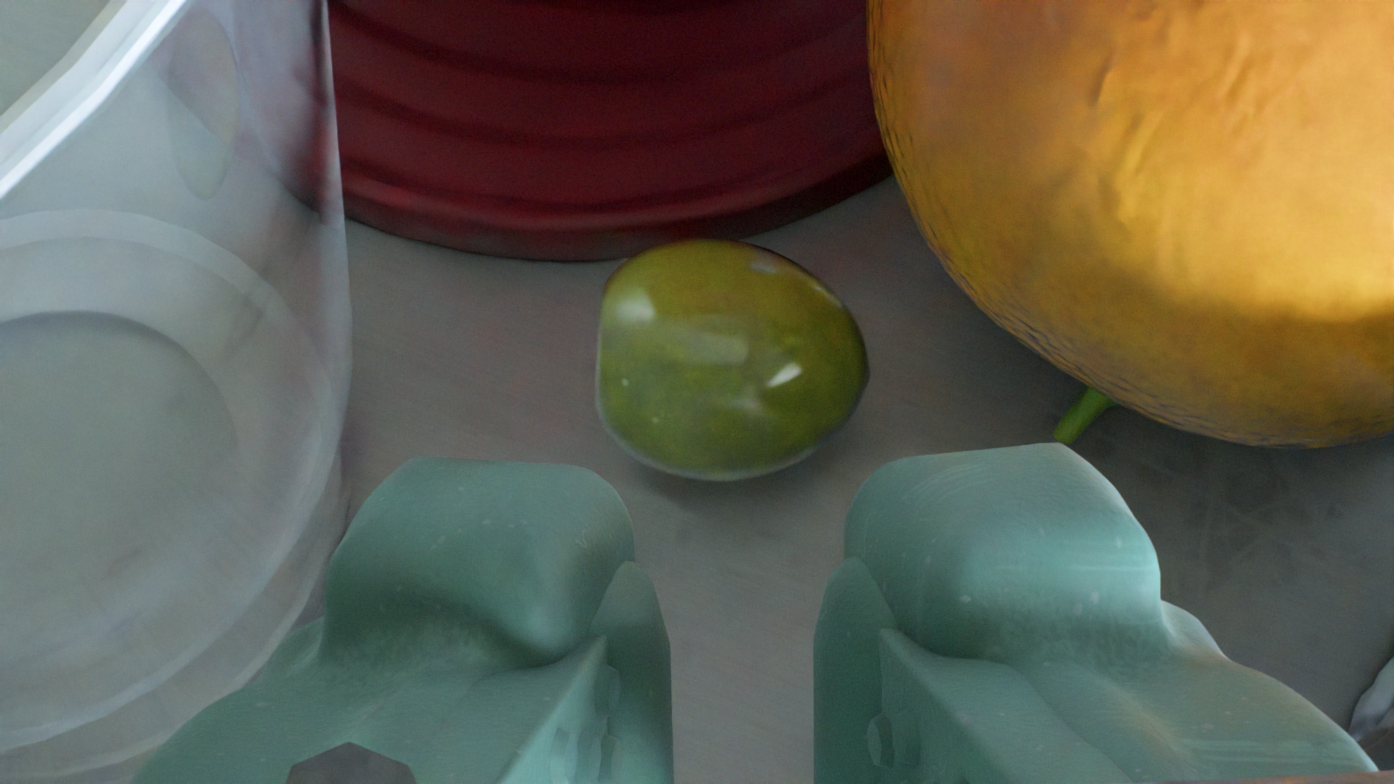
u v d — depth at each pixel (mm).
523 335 230
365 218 234
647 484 224
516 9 243
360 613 120
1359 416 187
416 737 109
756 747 212
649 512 222
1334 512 222
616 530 126
